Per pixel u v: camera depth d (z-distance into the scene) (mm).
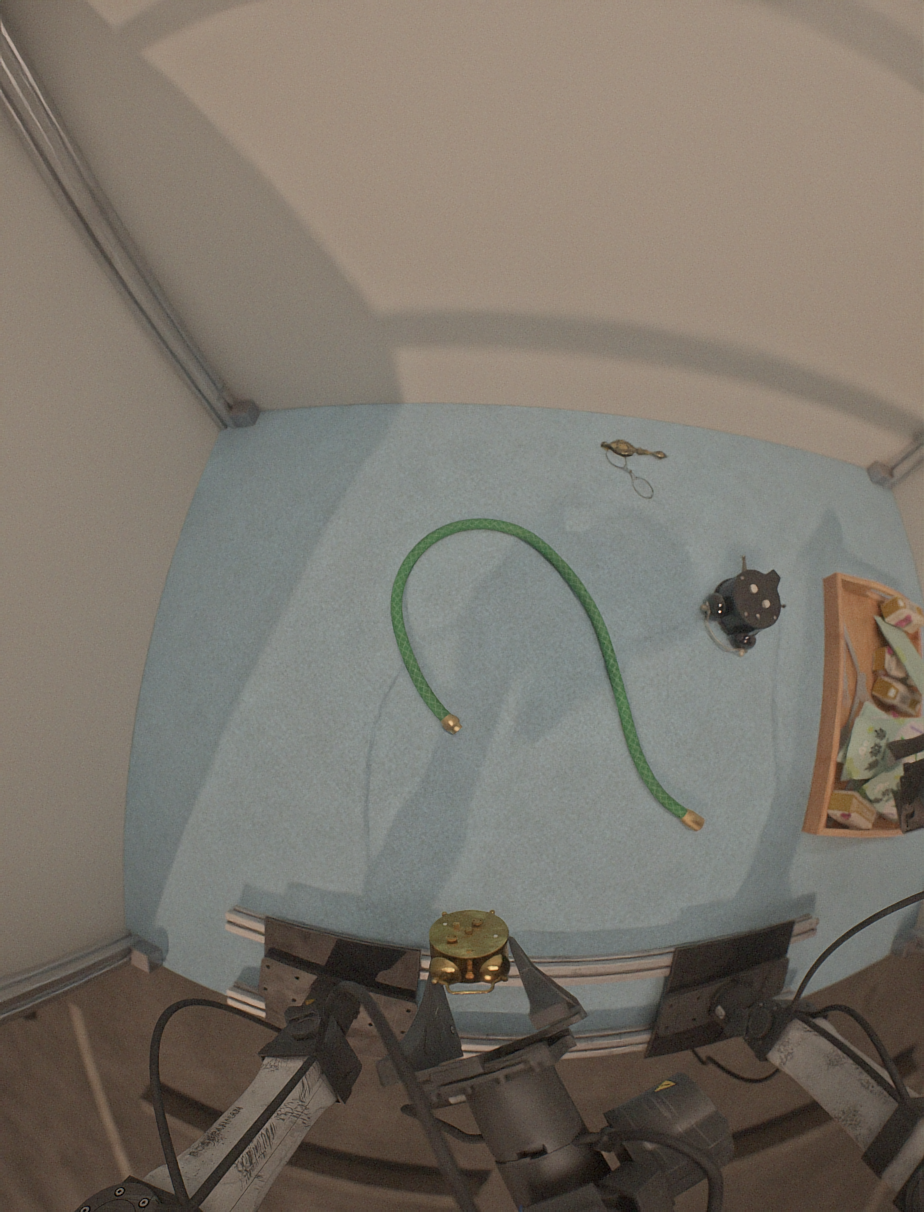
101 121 141
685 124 176
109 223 269
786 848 372
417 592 534
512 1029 331
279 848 435
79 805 370
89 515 408
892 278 211
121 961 323
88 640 418
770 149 161
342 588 544
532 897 398
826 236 219
